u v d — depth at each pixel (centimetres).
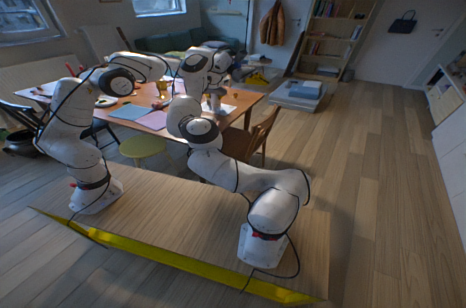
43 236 136.7
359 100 320.1
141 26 320.6
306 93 275.1
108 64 70.5
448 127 206.4
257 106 295.8
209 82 99.4
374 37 338.6
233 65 81.1
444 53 313.8
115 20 284.6
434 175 191.1
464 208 142.8
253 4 365.2
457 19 283.2
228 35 423.9
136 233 80.7
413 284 119.0
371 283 118.9
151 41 314.4
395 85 375.5
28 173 181.6
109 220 84.9
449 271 125.0
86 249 130.6
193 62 77.2
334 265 126.3
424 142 233.3
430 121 272.2
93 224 83.3
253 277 69.7
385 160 206.7
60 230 140.3
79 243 133.5
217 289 114.8
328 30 348.8
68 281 116.3
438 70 325.5
